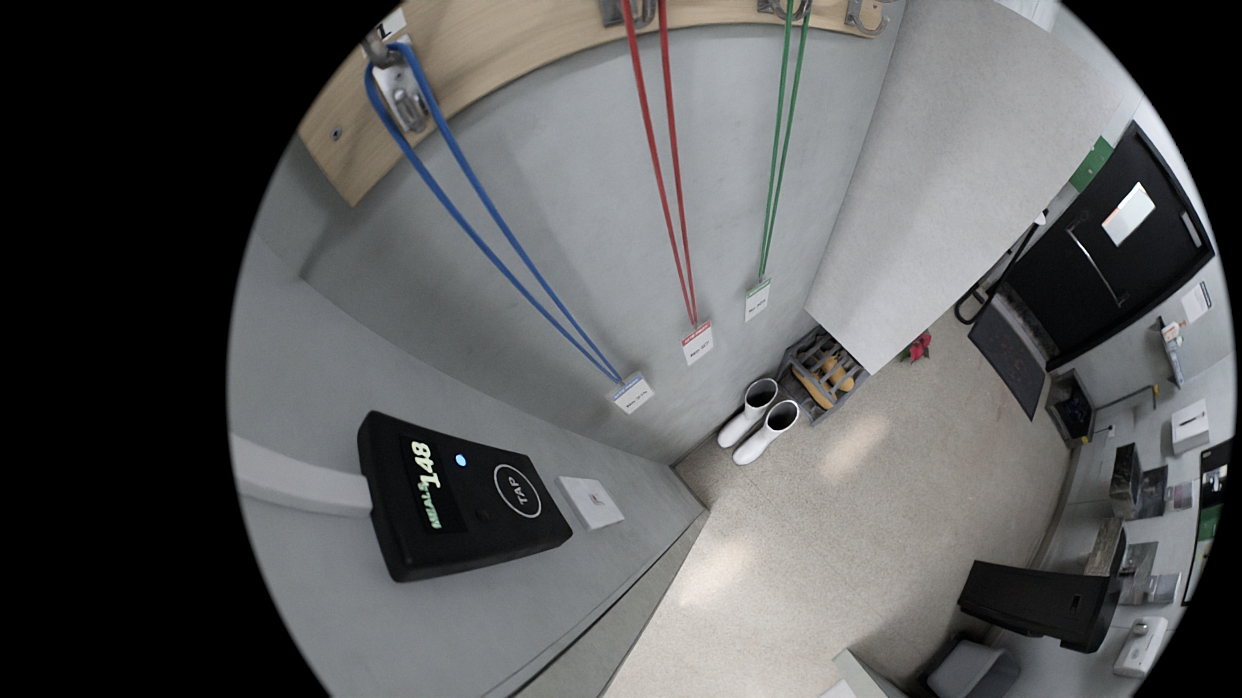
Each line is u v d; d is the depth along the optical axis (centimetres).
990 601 93.6
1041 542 123.1
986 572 109.9
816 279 76.2
